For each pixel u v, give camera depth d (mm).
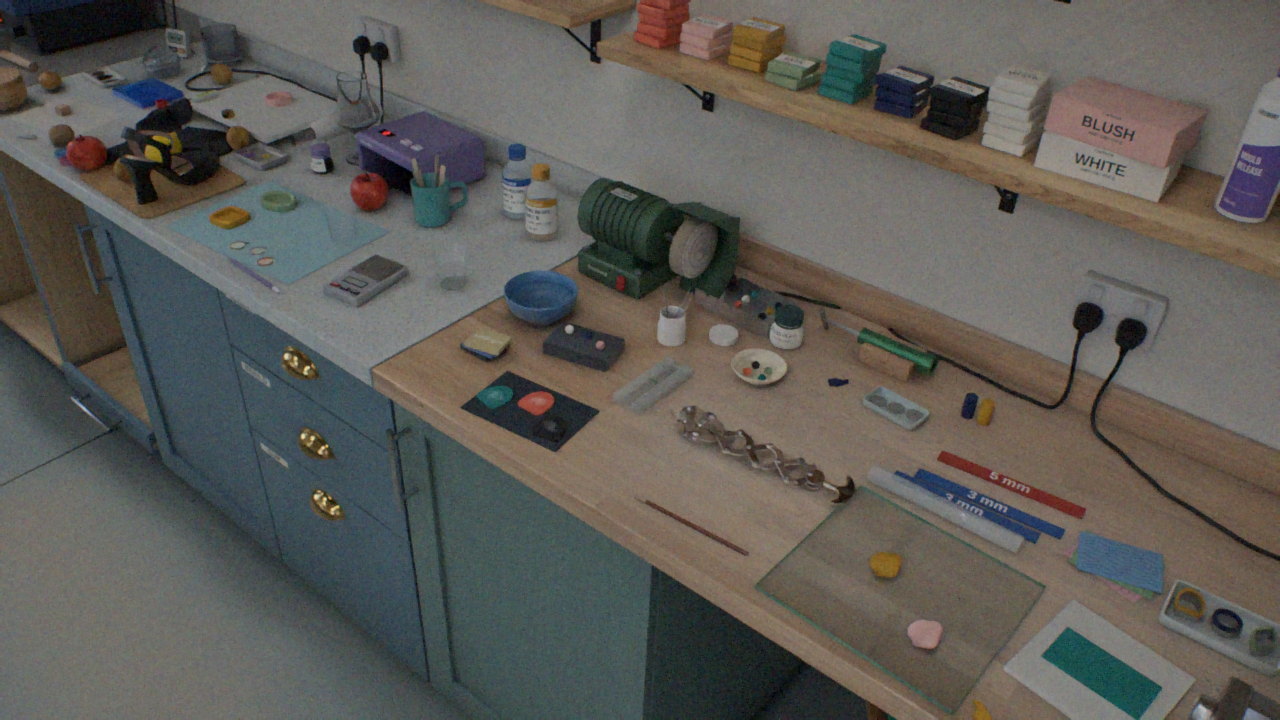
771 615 1185
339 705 2101
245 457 2136
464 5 2018
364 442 1738
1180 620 1194
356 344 1595
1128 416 1475
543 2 1678
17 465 2649
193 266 1805
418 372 1542
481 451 1440
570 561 1490
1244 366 1353
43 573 2356
